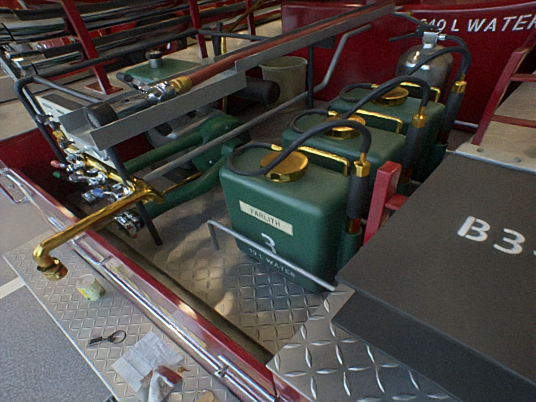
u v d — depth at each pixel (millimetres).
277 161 657
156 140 1387
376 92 729
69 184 1453
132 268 809
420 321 310
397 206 446
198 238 1160
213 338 654
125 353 1166
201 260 1079
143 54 4768
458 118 1566
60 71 1175
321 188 744
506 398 352
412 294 332
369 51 1640
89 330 1249
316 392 459
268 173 765
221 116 1272
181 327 850
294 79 1776
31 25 1262
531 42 1269
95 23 1402
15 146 1236
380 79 1693
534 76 745
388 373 471
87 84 1616
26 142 1257
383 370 475
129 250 1221
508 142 916
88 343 1207
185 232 1189
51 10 1317
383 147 859
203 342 767
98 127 719
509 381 362
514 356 281
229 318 908
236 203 891
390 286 342
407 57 1146
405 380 462
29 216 2637
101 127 664
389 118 893
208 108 1374
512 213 409
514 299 319
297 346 513
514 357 280
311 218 713
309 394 458
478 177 471
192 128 1318
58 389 1575
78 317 1297
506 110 1063
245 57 900
